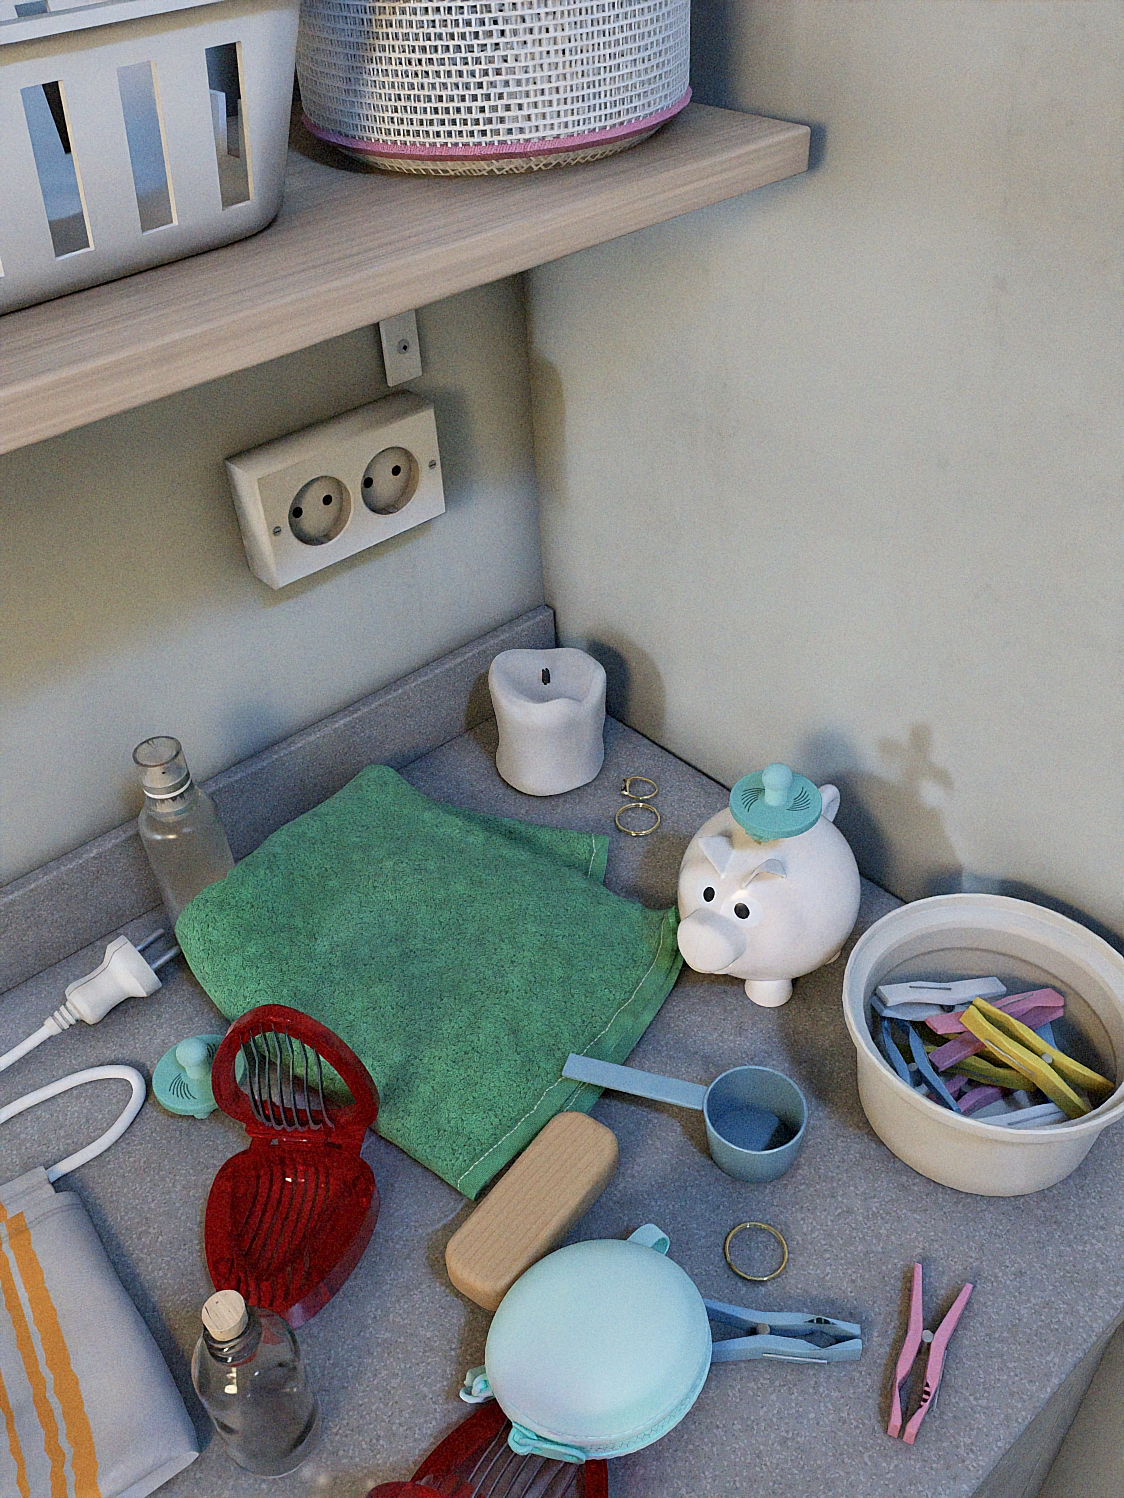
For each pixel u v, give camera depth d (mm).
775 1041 661
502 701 784
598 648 859
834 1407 520
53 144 488
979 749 640
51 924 711
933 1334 541
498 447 790
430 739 849
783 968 654
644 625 807
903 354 567
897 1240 574
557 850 759
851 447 614
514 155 476
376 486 713
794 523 666
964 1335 540
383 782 781
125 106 496
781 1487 498
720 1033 666
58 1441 516
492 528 818
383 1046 634
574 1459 479
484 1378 505
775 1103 620
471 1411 526
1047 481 541
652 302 671
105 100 378
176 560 674
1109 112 454
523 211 454
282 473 657
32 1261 576
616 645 841
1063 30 454
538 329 753
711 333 649
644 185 477
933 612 622
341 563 749
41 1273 572
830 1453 507
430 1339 550
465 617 839
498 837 750
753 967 650
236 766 760
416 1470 509
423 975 665
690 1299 502
